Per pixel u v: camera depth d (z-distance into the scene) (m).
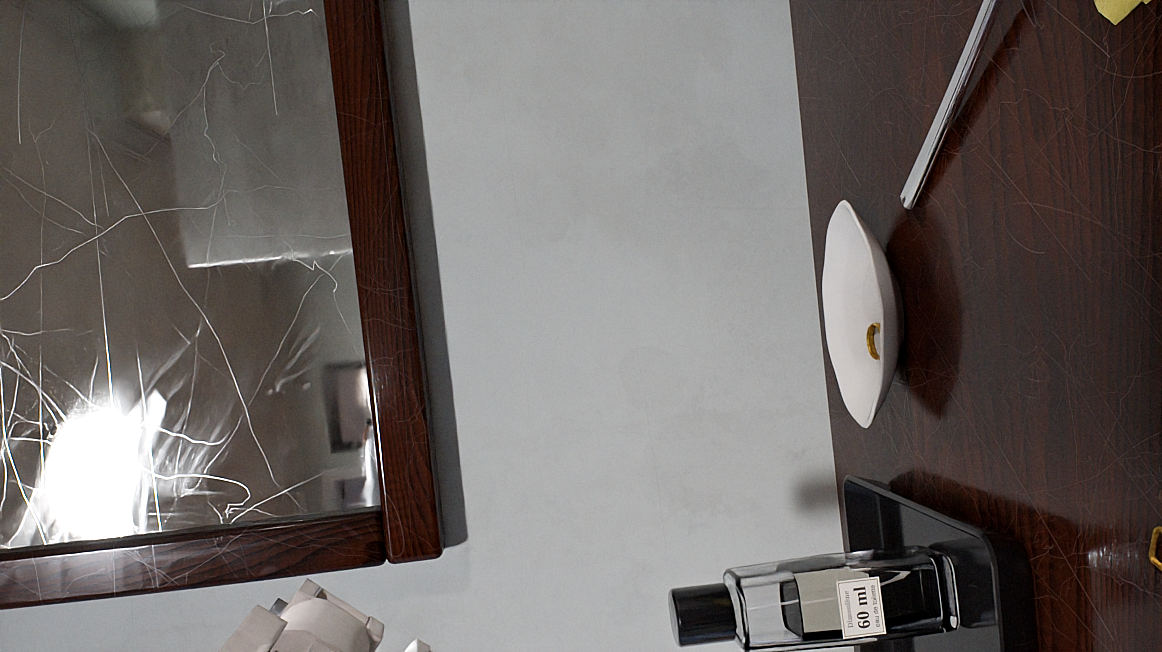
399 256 0.535
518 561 0.570
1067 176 0.292
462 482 0.567
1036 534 0.334
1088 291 0.288
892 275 0.422
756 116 0.574
